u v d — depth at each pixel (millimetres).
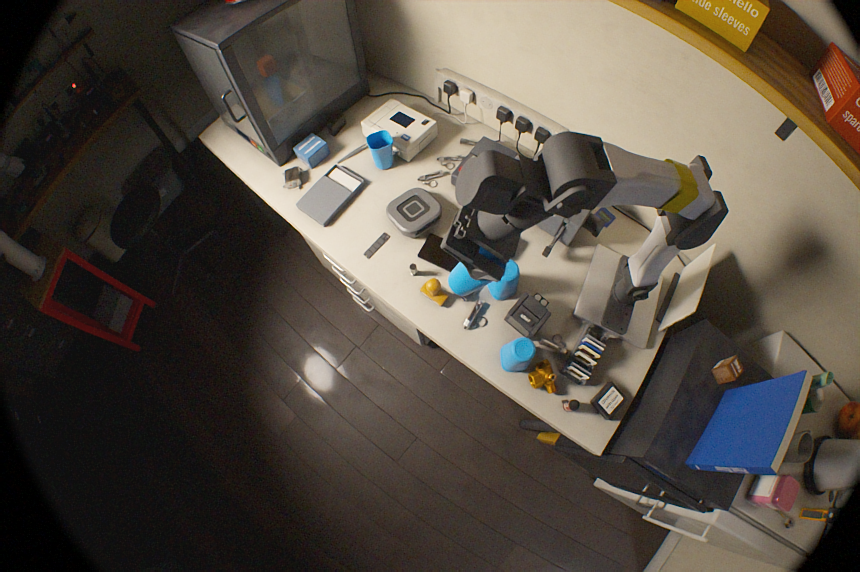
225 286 1667
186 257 1615
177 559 1041
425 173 980
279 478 1298
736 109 498
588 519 1225
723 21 284
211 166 2006
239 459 1318
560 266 868
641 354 774
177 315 1593
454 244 489
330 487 1297
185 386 1441
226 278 1685
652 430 591
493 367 770
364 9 940
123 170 1720
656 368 771
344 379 1498
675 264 871
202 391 1439
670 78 563
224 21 629
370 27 998
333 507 1258
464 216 496
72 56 988
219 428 1371
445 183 966
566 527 1216
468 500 1286
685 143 649
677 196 382
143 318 1577
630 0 320
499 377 761
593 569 1113
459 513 1261
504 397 1471
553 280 853
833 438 553
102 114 1108
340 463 1344
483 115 1037
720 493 499
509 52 787
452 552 1184
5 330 888
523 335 791
